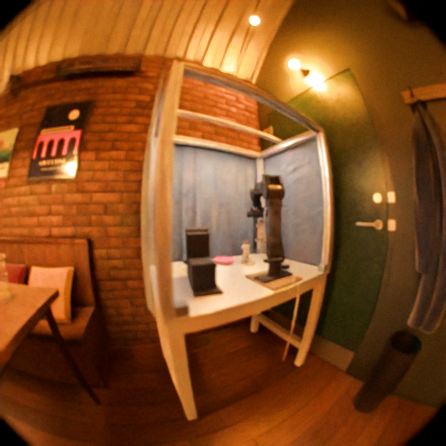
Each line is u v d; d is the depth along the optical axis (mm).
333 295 819
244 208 1230
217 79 432
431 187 255
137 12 493
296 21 625
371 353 469
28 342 305
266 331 1263
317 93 801
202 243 648
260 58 1189
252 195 1001
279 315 1240
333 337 749
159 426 351
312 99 855
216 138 1251
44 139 646
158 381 683
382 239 566
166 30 770
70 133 748
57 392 277
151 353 943
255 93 500
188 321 409
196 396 601
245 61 1200
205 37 928
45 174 691
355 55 408
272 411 458
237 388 667
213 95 1227
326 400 422
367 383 315
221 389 663
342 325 714
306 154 892
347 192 758
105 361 662
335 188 831
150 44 831
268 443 251
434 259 240
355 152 672
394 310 434
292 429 305
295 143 916
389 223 526
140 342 1017
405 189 430
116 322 946
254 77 1363
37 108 549
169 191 381
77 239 796
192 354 990
